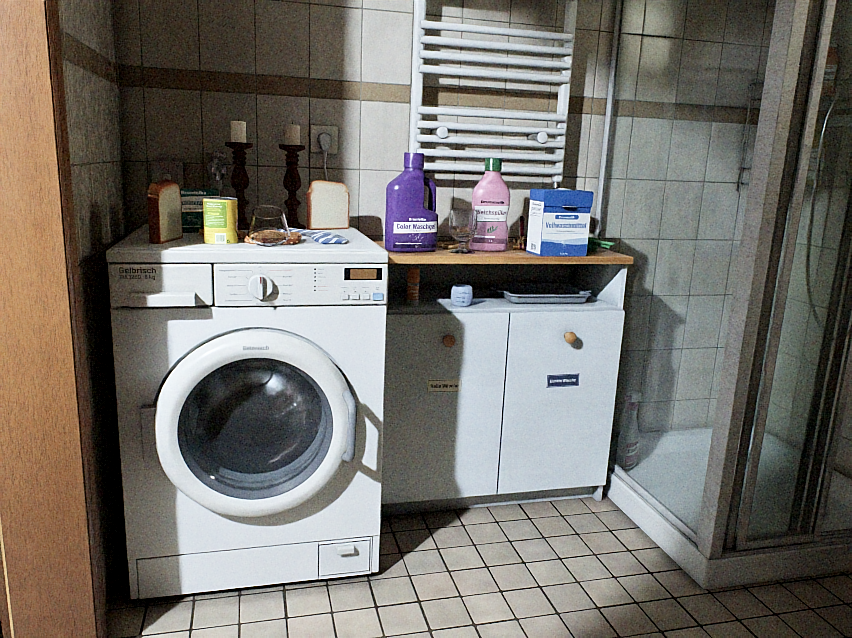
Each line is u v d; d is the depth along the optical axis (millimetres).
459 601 1661
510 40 2081
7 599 1332
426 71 1954
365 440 1637
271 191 2015
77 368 1267
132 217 1939
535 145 2083
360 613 1602
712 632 1586
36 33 1121
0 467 1268
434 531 1968
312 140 1999
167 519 1563
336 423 1562
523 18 2075
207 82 1904
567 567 1820
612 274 2063
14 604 1336
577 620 1609
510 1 2055
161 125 1901
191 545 1592
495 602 1662
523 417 2023
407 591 1691
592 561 1851
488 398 1979
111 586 1657
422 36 1928
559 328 1982
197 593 1650
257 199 2011
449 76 2062
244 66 1917
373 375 1603
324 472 1579
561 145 2103
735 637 1573
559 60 2133
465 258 1857
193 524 1581
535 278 2276
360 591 1683
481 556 1855
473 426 1989
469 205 2173
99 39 1631
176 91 1890
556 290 2208
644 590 1733
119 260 1404
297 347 1500
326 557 1684
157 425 1465
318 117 1998
